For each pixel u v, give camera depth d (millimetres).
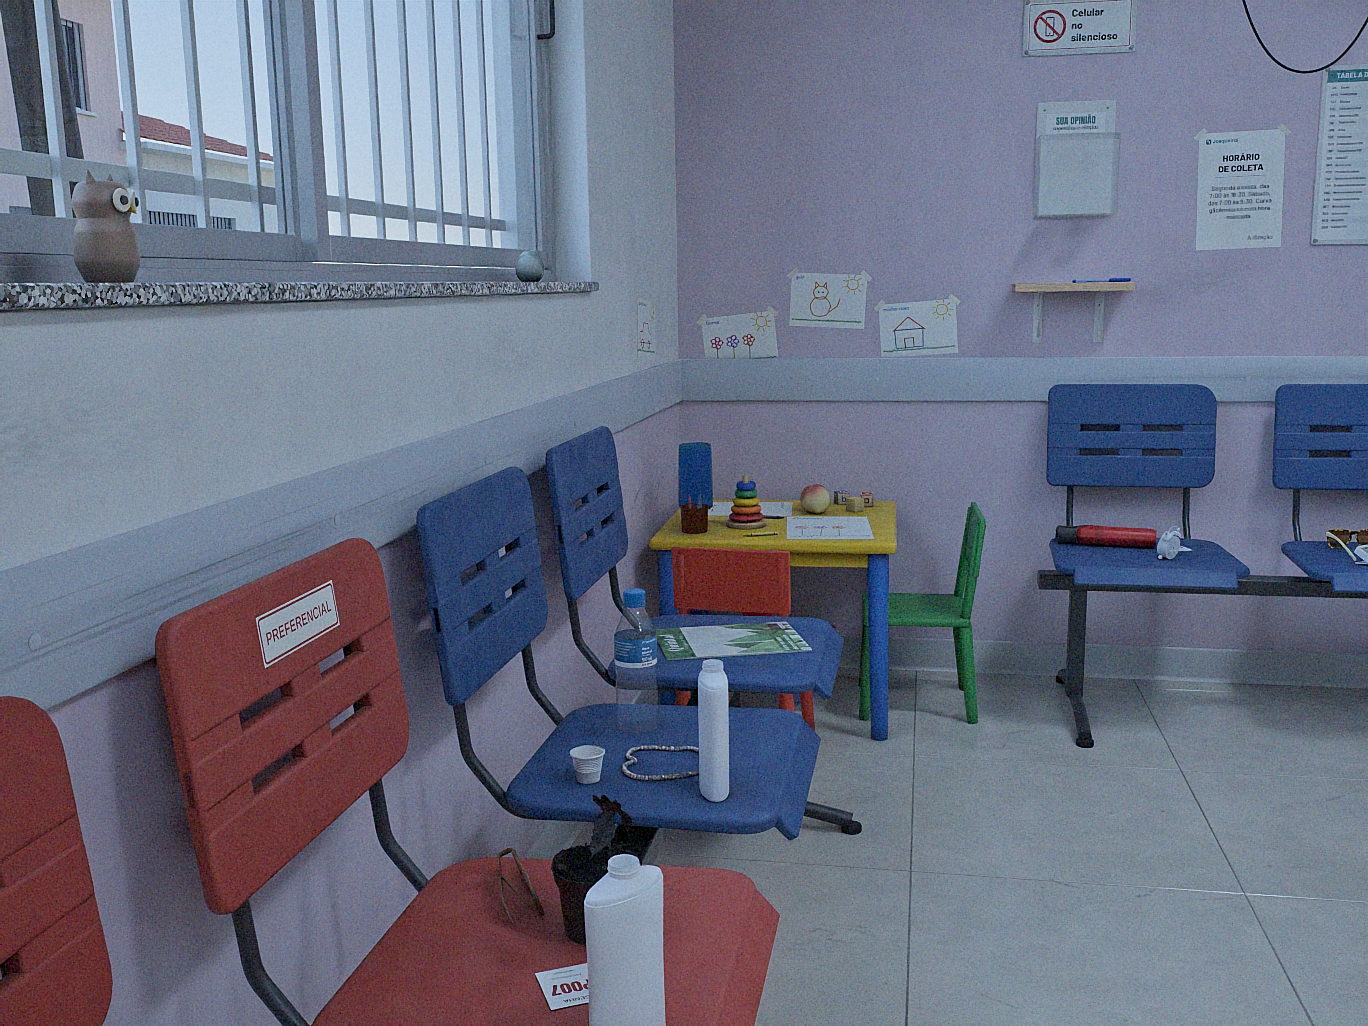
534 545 2041
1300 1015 1923
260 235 1577
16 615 980
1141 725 3179
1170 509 3464
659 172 3341
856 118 3432
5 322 979
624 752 1863
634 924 1099
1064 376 3441
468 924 1367
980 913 2248
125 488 1130
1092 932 2177
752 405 3625
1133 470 3370
